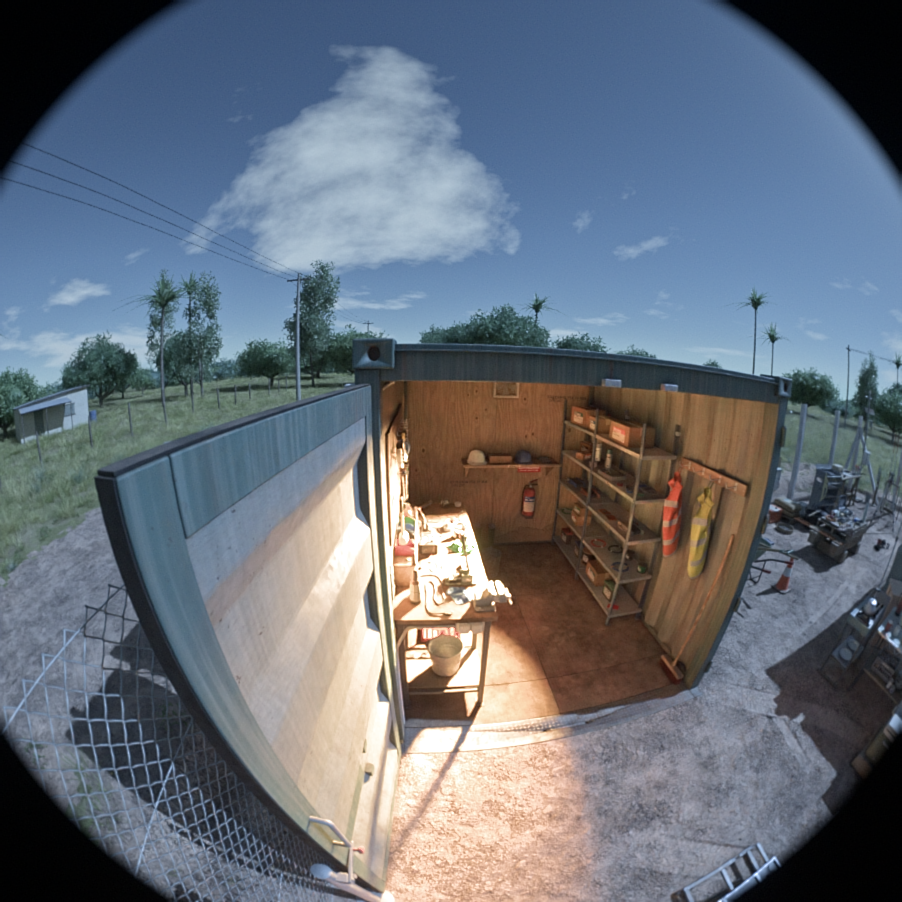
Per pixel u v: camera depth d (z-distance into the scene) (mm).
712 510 2341
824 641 1966
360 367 1376
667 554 2706
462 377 1449
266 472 551
